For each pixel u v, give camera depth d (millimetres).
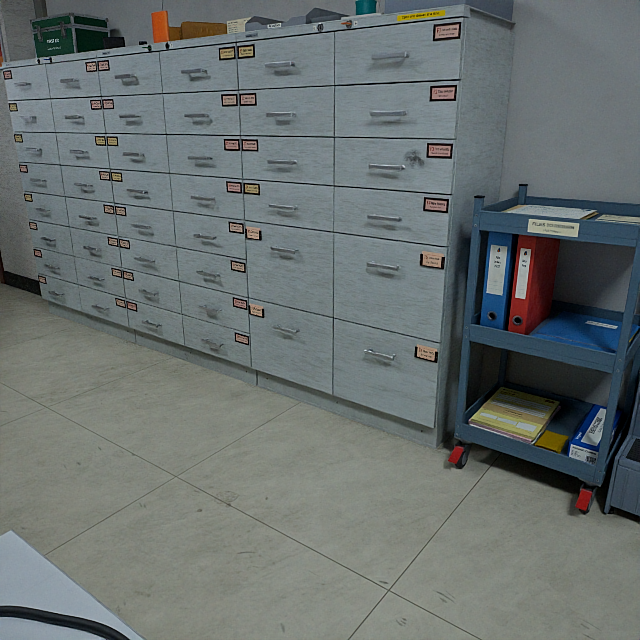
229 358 2521
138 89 2411
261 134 2075
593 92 1766
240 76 2062
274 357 2346
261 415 2257
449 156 1670
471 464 1930
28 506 1731
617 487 1632
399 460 1955
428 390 1934
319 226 2028
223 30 2431
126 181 2628
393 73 1708
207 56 2131
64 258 3144
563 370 2054
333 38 1797
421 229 1790
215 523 1654
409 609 1360
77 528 1636
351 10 2176
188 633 1300
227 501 1749
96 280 2951
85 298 3123
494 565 1493
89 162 2763
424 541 1579
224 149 2201
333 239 2008
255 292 2312
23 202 3644
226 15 2541
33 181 3068
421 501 1745
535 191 1948
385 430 2132
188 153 2331
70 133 2795
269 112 1989
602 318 1864
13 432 2143
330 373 2183
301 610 1359
